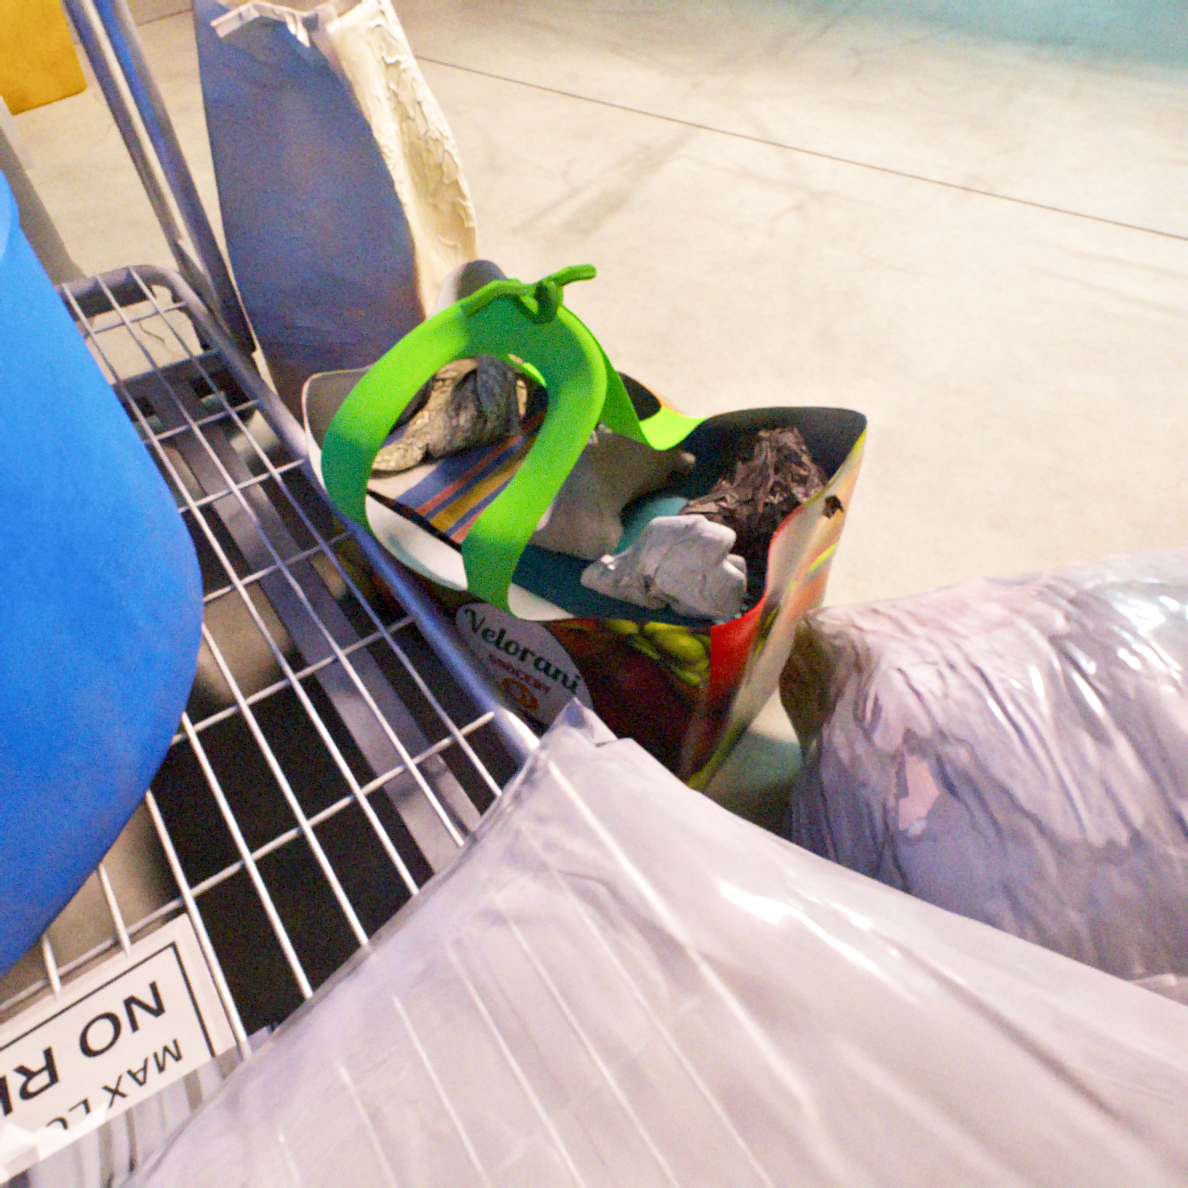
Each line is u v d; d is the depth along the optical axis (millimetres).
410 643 758
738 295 1165
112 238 1273
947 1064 111
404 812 475
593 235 1284
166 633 452
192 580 506
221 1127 112
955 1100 108
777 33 1934
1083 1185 102
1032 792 407
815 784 511
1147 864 371
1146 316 1123
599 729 216
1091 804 392
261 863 621
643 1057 111
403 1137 104
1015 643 460
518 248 1256
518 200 1364
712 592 507
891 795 447
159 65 1784
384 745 504
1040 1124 106
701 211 1337
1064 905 378
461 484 649
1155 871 368
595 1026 113
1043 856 391
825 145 1509
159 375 716
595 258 1236
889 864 429
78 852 396
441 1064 110
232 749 685
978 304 1146
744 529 553
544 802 163
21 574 337
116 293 849
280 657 517
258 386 710
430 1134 105
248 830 639
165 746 453
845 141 1521
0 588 327
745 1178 102
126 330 1104
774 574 537
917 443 948
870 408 992
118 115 759
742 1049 112
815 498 522
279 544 617
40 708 355
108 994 388
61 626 362
